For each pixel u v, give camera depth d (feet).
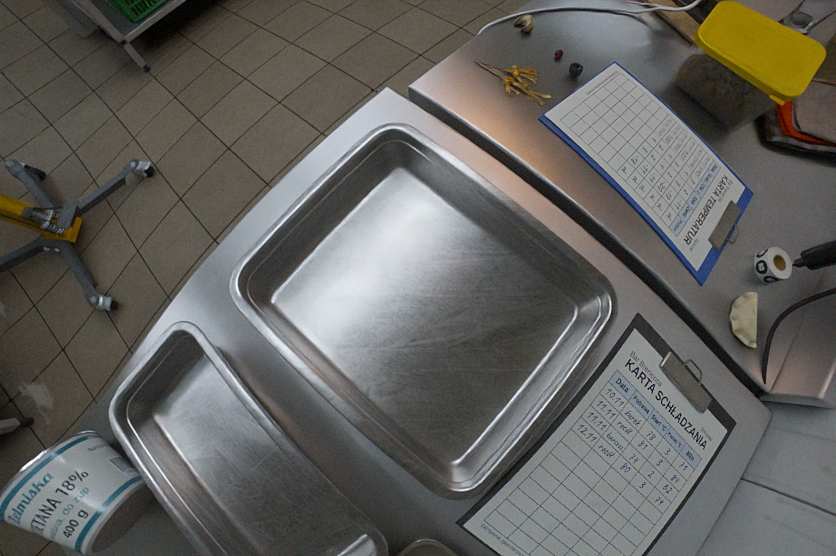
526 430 1.063
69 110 5.159
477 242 1.426
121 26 4.722
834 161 1.585
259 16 5.607
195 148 4.845
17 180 4.780
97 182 4.754
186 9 5.774
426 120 1.563
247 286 1.225
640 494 1.176
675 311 1.457
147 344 1.317
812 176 1.558
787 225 1.479
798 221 1.486
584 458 1.222
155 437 1.160
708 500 1.167
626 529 1.141
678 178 1.509
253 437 1.242
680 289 1.389
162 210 4.601
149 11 4.751
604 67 1.683
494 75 1.637
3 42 5.570
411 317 1.357
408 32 5.379
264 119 4.939
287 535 1.150
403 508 1.192
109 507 0.930
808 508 0.986
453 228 1.439
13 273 4.360
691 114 1.631
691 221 1.455
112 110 5.130
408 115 1.570
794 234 1.467
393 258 1.409
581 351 1.130
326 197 1.308
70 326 4.164
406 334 1.342
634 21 1.813
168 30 5.622
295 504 1.184
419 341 1.336
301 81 5.115
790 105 1.630
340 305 1.365
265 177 4.698
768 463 1.173
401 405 1.282
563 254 1.204
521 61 1.668
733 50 1.340
